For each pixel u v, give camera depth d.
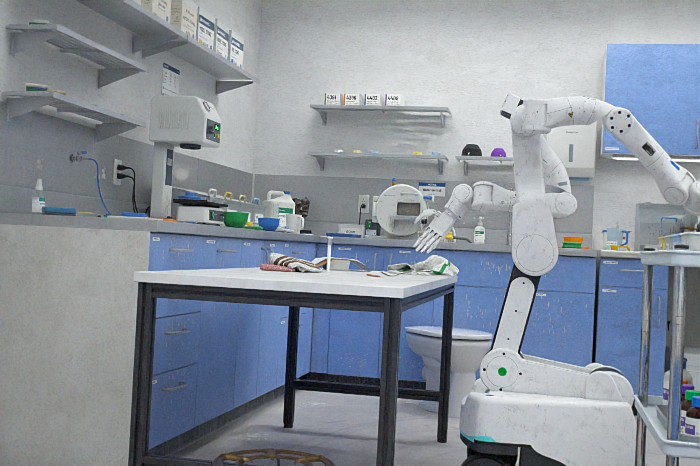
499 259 5.058
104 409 3.077
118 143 4.138
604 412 2.928
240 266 3.985
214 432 3.965
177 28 4.124
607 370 3.072
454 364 4.631
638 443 2.126
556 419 2.906
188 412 3.472
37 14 3.454
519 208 3.093
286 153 5.994
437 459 3.667
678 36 5.490
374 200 5.412
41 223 3.151
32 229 3.156
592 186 5.565
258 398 4.568
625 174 5.531
